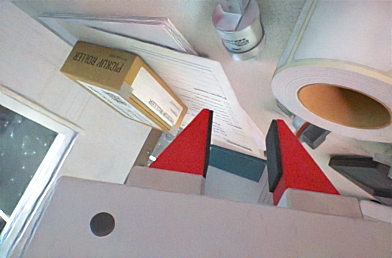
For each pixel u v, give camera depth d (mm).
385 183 383
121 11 304
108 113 1979
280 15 208
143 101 388
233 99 359
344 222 92
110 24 320
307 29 140
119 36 332
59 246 79
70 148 1849
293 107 174
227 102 378
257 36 208
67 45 1728
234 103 370
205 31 269
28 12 429
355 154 378
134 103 377
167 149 124
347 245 87
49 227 82
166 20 277
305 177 122
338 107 170
